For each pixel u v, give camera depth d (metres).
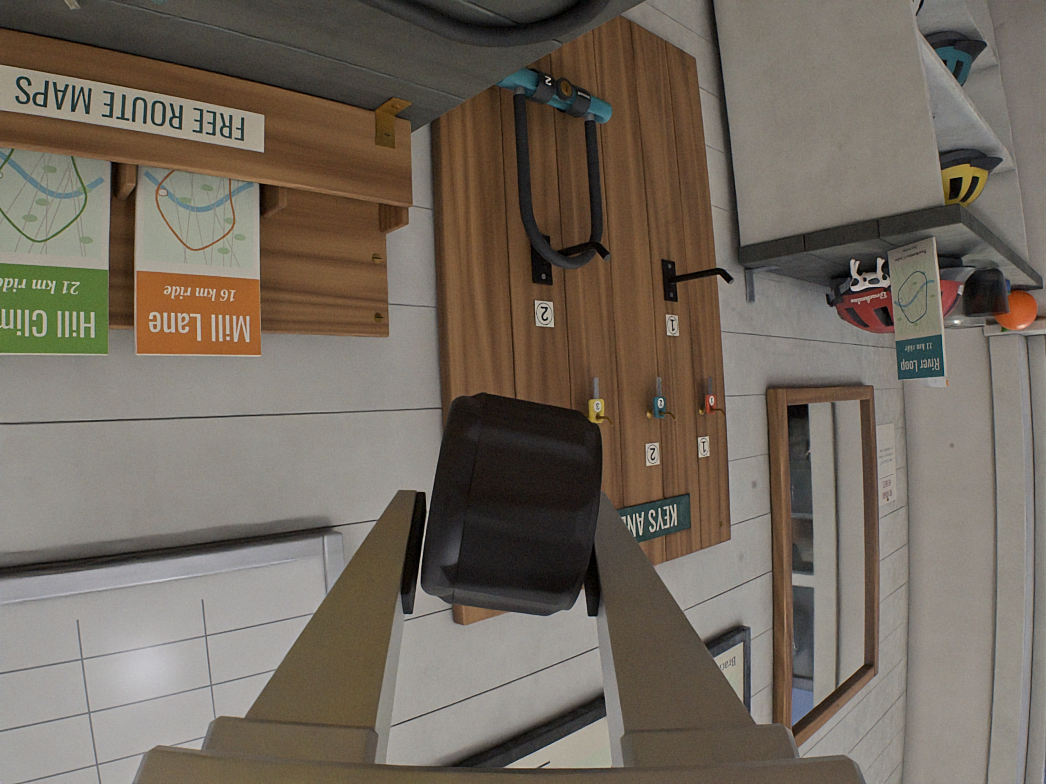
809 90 1.012
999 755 1.499
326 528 0.615
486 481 0.131
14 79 0.391
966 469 1.607
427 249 0.709
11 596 0.423
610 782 0.073
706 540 0.993
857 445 1.442
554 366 0.796
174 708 0.496
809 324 1.327
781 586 1.155
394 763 0.643
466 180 0.722
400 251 0.686
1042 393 1.574
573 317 0.822
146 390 0.516
